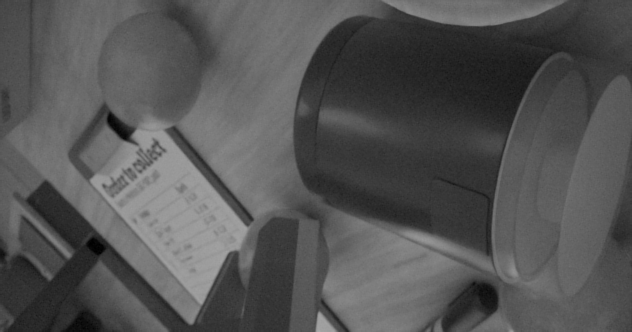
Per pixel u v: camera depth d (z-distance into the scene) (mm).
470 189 248
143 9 453
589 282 296
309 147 292
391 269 469
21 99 652
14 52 573
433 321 479
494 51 263
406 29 289
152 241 702
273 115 439
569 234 242
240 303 484
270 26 386
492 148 242
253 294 88
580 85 272
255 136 468
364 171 276
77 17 513
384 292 494
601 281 296
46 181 3105
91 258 952
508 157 241
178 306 798
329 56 290
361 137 274
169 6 433
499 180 242
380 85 272
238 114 463
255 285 90
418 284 461
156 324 980
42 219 3014
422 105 260
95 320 1172
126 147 581
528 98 245
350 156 279
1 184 4490
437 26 315
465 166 248
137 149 584
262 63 412
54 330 1484
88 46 532
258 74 421
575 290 266
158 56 398
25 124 725
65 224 3086
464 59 263
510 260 253
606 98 241
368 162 274
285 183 482
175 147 539
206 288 693
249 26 398
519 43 272
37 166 788
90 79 565
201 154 531
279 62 402
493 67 255
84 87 582
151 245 711
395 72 271
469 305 411
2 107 626
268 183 497
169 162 563
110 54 402
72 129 656
